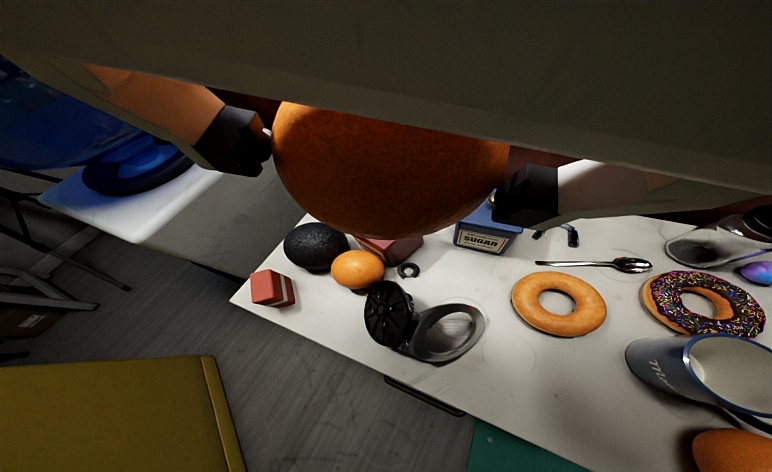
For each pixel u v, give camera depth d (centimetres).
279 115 7.1
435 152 6.2
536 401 30.2
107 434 67.4
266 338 118.0
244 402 104.6
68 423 62.9
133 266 155.1
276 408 101.6
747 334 28.4
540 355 32.7
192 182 42.3
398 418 93.9
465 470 83.6
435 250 43.3
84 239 170.6
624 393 29.4
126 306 139.6
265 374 109.4
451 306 30.8
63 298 132.5
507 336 34.4
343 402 99.4
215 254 49.4
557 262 38.7
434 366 33.8
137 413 76.2
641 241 38.9
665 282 32.4
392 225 7.6
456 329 35.9
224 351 117.6
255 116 7.0
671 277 32.7
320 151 6.3
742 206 35.9
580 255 39.1
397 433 91.6
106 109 5.3
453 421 91.1
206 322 127.1
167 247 41.3
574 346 32.7
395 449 89.2
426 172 6.4
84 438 63.4
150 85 5.5
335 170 6.4
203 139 6.5
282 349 114.1
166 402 85.2
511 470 81.2
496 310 36.5
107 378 76.2
